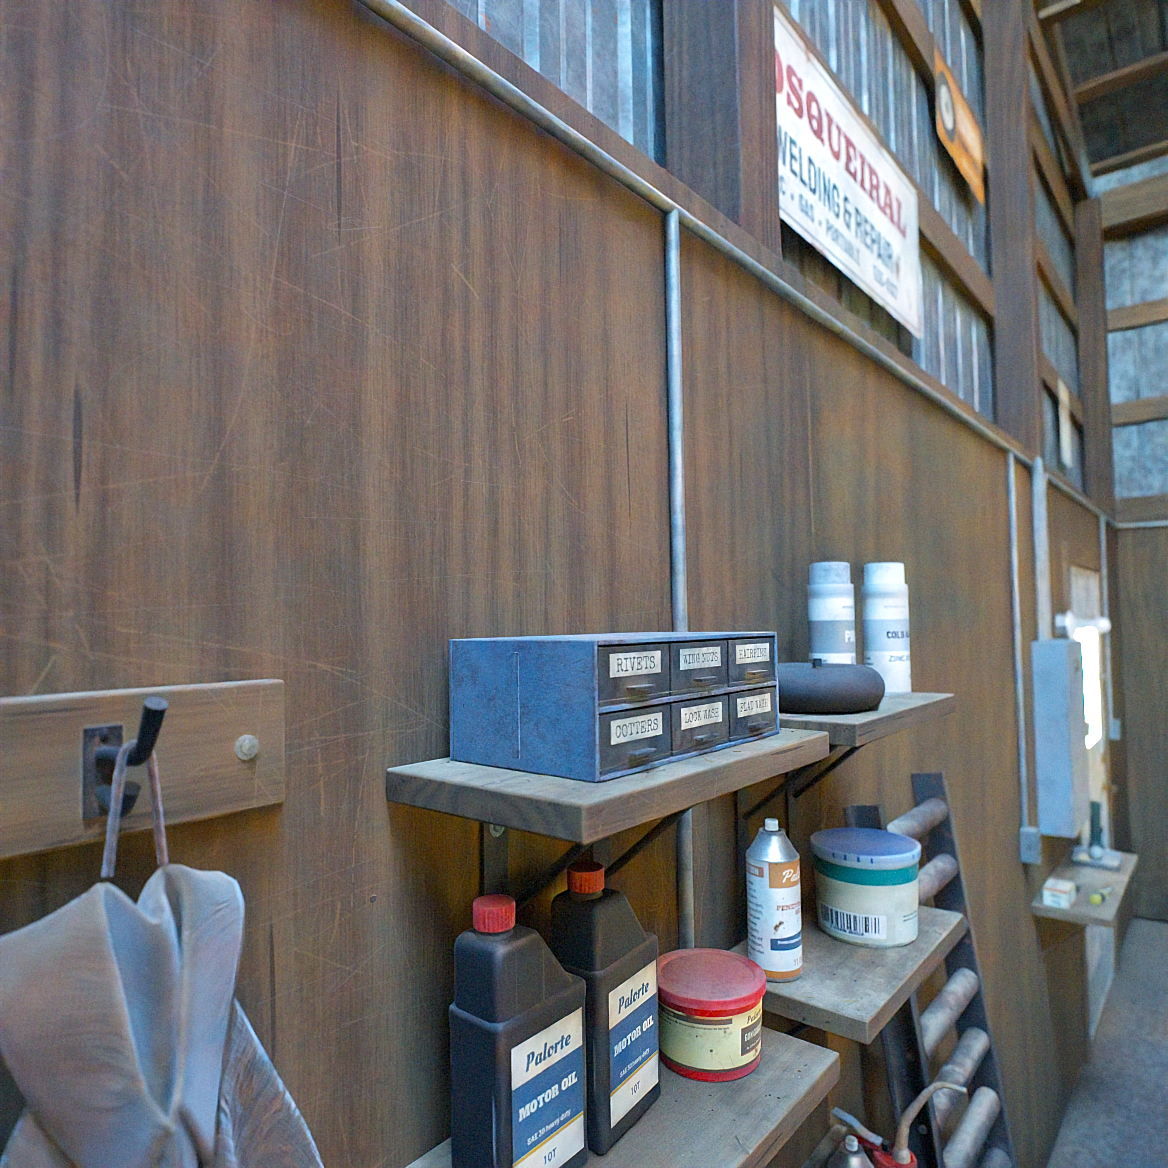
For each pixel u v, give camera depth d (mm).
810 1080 757
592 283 895
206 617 545
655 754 631
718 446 1102
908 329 2413
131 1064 397
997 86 3161
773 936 961
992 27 3178
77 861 479
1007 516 2509
